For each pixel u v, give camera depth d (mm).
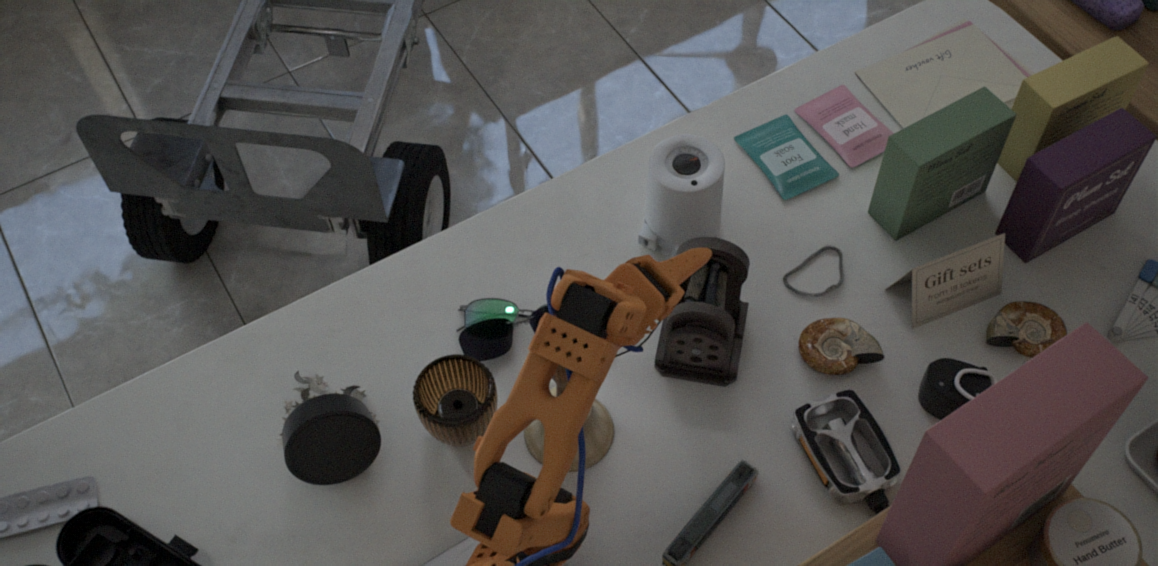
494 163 2276
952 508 814
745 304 1169
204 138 1754
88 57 2474
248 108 2047
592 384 810
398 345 1174
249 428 1128
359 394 1129
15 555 1065
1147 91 1340
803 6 2485
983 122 1153
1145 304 1165
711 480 1082
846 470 1083
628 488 1081
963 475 780
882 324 1169
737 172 1282
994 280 1170
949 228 1231
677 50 2427
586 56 2426
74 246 2199
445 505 1078
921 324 1166
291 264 2159
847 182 1269
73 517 1062
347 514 1076
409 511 1075
